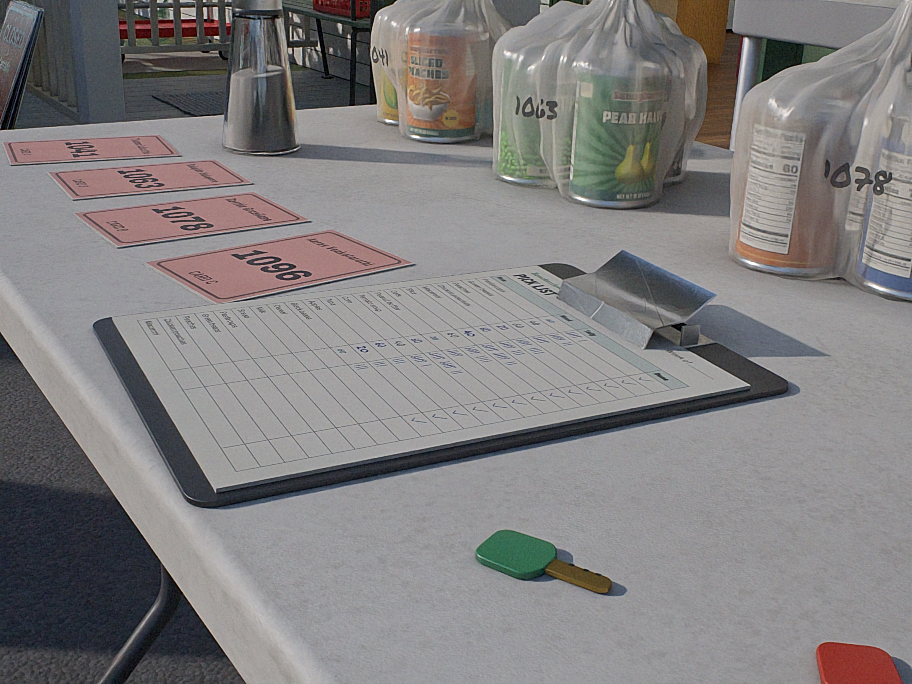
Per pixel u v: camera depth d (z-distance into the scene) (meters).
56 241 0.782
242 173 0.993
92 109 3.898
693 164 1.095
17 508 1.874
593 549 0.432
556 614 0.391
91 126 1.165
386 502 0.460
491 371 0.579
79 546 1.773
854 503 0.473
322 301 0.670
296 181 0.972
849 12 1.376
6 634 1.558
